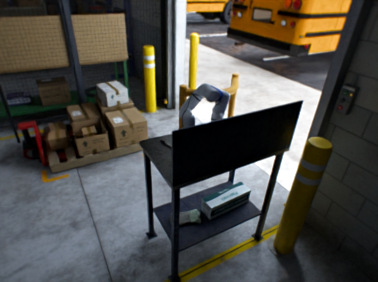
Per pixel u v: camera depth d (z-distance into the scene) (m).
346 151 1.988
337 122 1.997
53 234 2.320
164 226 2.030
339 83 1.863
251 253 2.216
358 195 1.985
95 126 3.480
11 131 3.797
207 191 2.378
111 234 2.338
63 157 3.171
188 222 2.047
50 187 2.828
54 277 1.992
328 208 2.252
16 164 3.149
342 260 2.185
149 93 4.240
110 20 3.739
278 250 2.220
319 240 2.348
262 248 2.261
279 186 2.950
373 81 1.713
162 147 1.780
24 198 2.679
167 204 2.227
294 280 2.027
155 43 4.651
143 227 2.413
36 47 3.467
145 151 1.756
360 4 1.586
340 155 2.040
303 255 2.215
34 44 3.441
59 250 2.187
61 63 3.702
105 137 3.141
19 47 3.379
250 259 2.168
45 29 3.420
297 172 1.846
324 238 2.364
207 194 2.344
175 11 3.774
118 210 2.579
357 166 1.939
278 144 1.740
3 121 4.043
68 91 4.089
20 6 5.455
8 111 2.920
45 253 2.160
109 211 2.565
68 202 2.650
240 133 1.501
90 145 3.103
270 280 2.021
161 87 4.877
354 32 1.668
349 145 1.957
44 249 2.191
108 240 2.284
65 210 2.559
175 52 4.110
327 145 1.678
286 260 2.170
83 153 3.114
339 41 1.746
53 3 7.702
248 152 1.624
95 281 1.975
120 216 2.515
